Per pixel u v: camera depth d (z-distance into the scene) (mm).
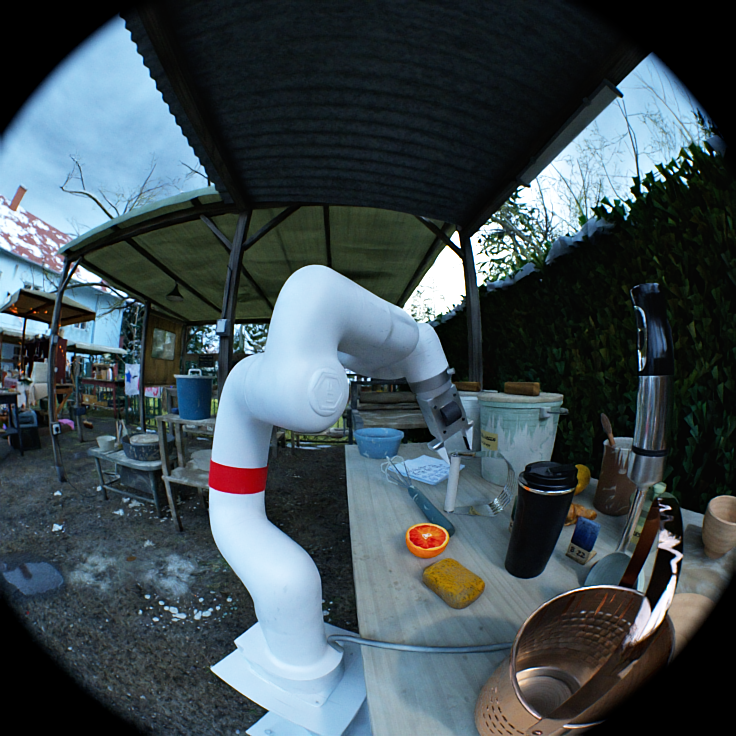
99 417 3513
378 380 1946
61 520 568
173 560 844
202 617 542
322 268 223
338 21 208
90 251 1100
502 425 569
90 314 2662
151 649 240
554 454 894
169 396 2919
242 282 2489
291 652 149
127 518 1024
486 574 256
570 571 195
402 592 246
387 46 307
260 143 749
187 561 882
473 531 382
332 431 3322
